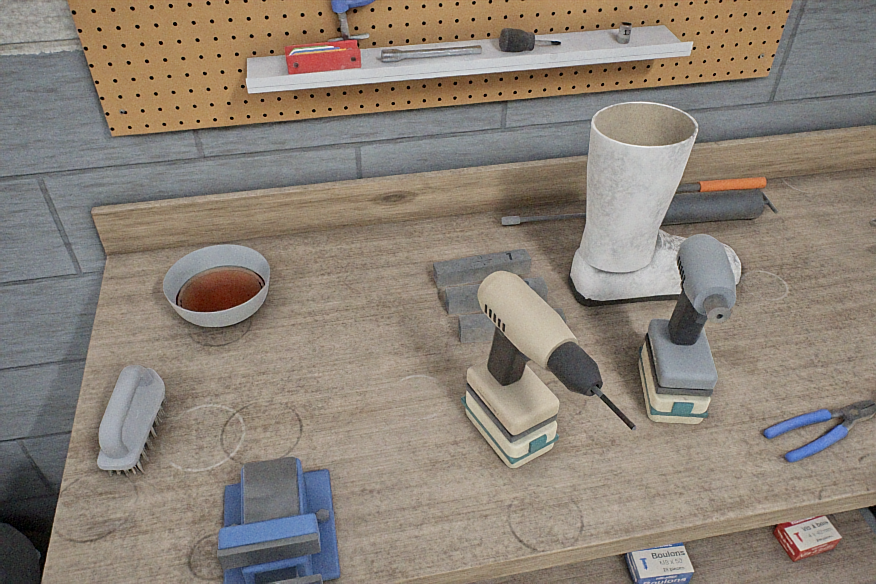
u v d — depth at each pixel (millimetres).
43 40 1037
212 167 1222
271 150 1222
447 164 1309
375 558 858
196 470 945
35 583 1587
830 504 928
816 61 1317
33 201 1199
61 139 1138
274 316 1154
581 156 1335
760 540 1685
